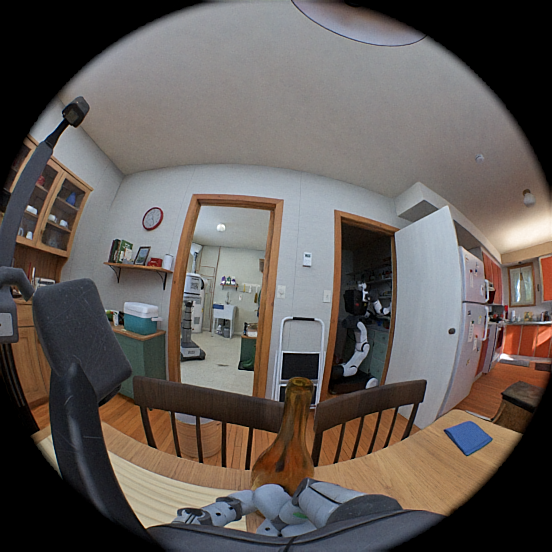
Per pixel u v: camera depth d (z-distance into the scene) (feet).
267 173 5.171
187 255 4.817
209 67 1.393
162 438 2.238
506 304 4.897
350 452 2.464
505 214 2.357
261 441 3.008
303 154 4.473
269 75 1.807
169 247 4.598
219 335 14.083
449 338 2.736
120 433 0.559
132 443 0.538
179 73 1.322
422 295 3.993
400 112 1.961
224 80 1.858
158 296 4.420
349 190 5.445
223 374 6.744
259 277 15.977
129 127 2.409
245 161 4.992
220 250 15.853
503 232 3.357
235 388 5.678
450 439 0.482
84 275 3.655
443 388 2.412
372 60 0.871
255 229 11.297
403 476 0.390
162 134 3.214
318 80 1.825
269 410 1.031
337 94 2.113
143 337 3.187
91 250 3.891
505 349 3.712
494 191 2.040
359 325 6.220
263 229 11.197
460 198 3.700
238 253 16.001
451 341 2.647
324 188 5.329
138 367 3.044
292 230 5.031
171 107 2.315
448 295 2.999
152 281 4.439
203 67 1.352
